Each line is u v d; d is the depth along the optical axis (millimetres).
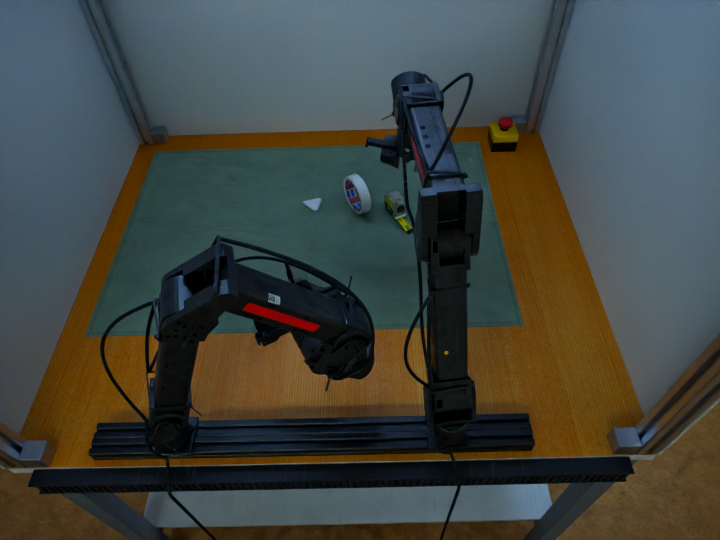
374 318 1137
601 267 1147
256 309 692
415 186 1403
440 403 863
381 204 1362
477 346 1087
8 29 987
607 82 1093
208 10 1294
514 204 1351
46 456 942
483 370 1052
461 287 777
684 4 822
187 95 1473
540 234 1282
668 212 883
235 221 1337
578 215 1265
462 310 792
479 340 1096
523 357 1068
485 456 942
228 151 1519
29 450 934
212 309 643
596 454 939
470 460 944
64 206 1158
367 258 1246
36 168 1062
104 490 957
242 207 1368
